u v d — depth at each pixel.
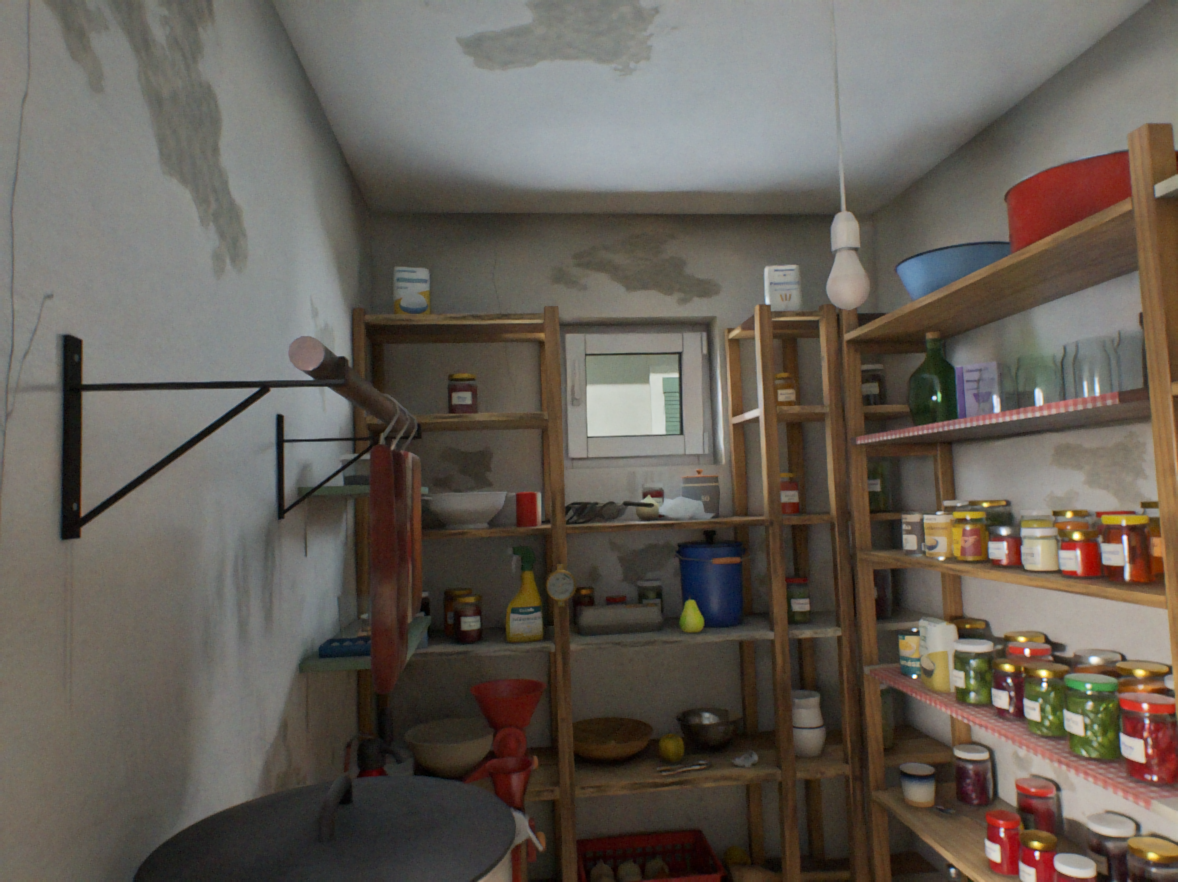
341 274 2.058
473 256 2.594
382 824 0.836
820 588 2.641
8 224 0.661
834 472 2.295
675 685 2.564
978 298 1.814
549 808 2.493
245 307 1.272
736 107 1.950
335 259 1.987
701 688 2.573
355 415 2.158
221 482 1.142
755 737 2.516
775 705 2.251
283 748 1.415
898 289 2.594
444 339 2.457
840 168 1.146
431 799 0.905
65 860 0.718
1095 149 1.726
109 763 0.802
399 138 2.052
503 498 2.334
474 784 2.190
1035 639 1.857
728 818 2.552
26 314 0.682
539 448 2.572
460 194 2.443
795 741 2.313
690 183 2.421
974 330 2.185
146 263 0.918
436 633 2.423
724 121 2.022
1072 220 1.417
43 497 0.700
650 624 2.311
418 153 2.145
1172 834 1.574
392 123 1.970
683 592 2.418
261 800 0.949
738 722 2.382
